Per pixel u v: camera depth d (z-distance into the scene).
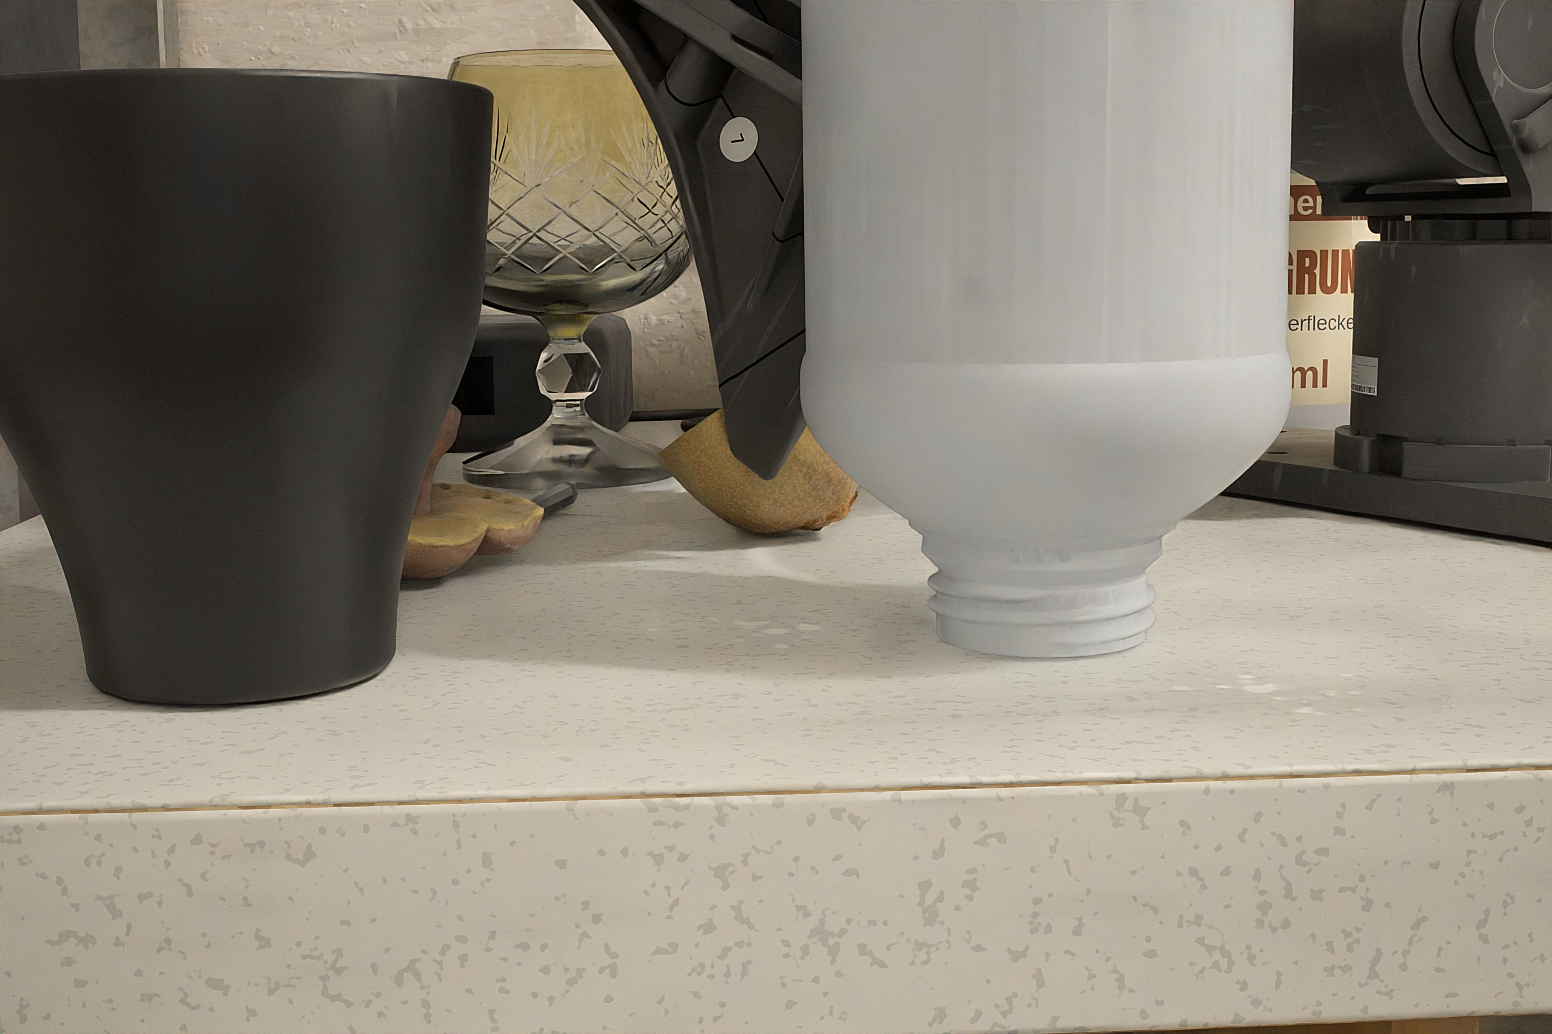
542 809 0.250
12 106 0.261
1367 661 0.315
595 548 0.443
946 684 0.304
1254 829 0.255
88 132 0.259
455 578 0.407
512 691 0.304
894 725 0.279
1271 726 0.275
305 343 0.274
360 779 0.255
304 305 0.272
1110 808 0.254
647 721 0.284
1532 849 0.258
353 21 0.753
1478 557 0.412
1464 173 0.436
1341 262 0.659
